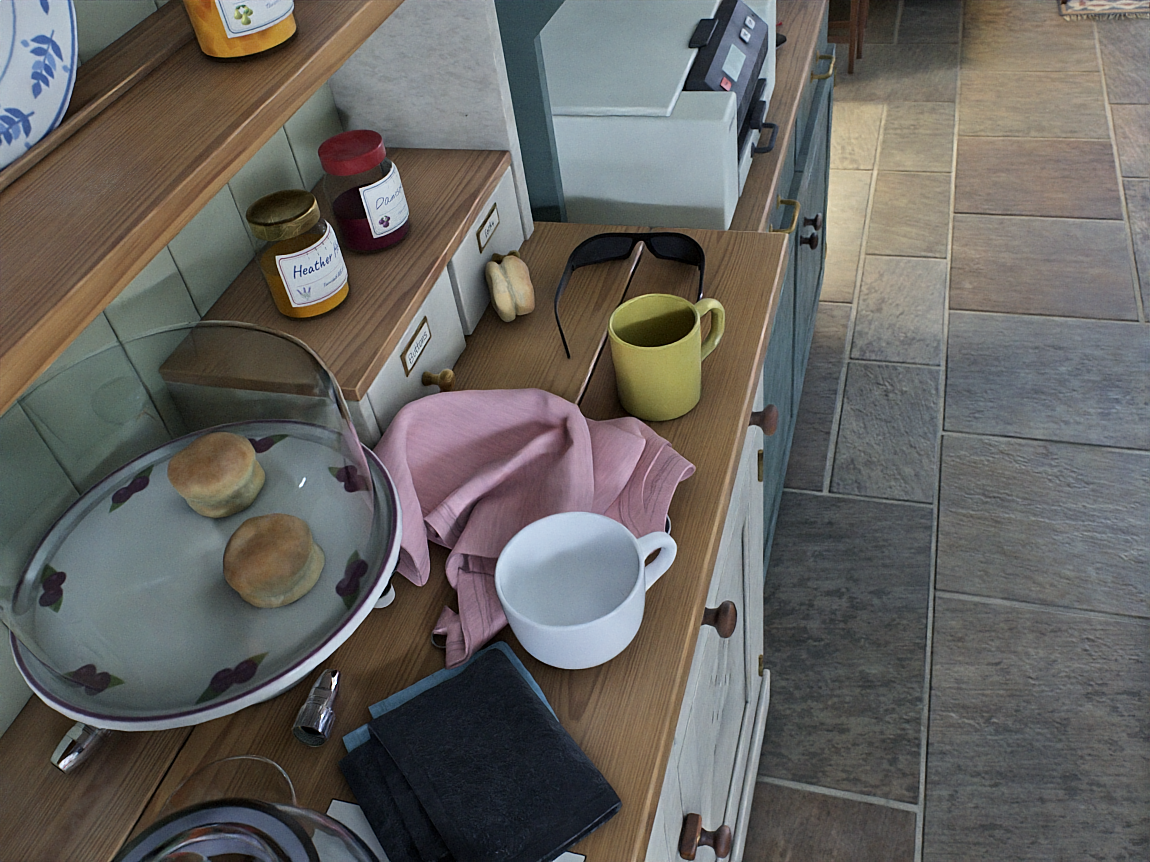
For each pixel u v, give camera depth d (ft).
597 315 3.396
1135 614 5.752
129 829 2.253
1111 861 4.813
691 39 4.300
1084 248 8.226
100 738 2.375
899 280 8.209
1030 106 9.954
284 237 2.739
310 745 2.335
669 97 3.982
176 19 2.617
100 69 2.431
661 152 4.050
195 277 2.959
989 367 7.351
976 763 5.234
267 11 2.299
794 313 5.954
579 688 2.371
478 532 2.605
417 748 2.235
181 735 2.408
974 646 5.726
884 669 5.687
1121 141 9.306
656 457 2.764
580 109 4.017
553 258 3.672
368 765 2.253
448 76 3.389
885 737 5.395
